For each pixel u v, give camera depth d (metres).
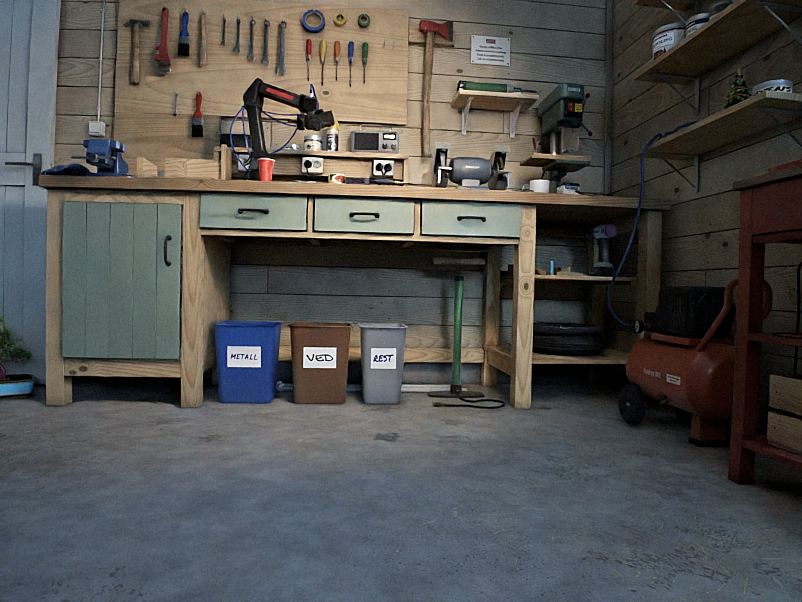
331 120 2.175
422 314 2.738
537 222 2.719
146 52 2.540
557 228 2.730
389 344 2.213
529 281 2.194
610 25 2.783
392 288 2.720
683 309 1.729
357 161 2.560
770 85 1.456
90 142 1.907
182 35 2.516
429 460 1.514
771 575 0.890
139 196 2.034
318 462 1.473
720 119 1.634
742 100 1.595
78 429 1.711
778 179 1.214
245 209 2.019
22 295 2.372
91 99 2.549
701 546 1.003
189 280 2.061
